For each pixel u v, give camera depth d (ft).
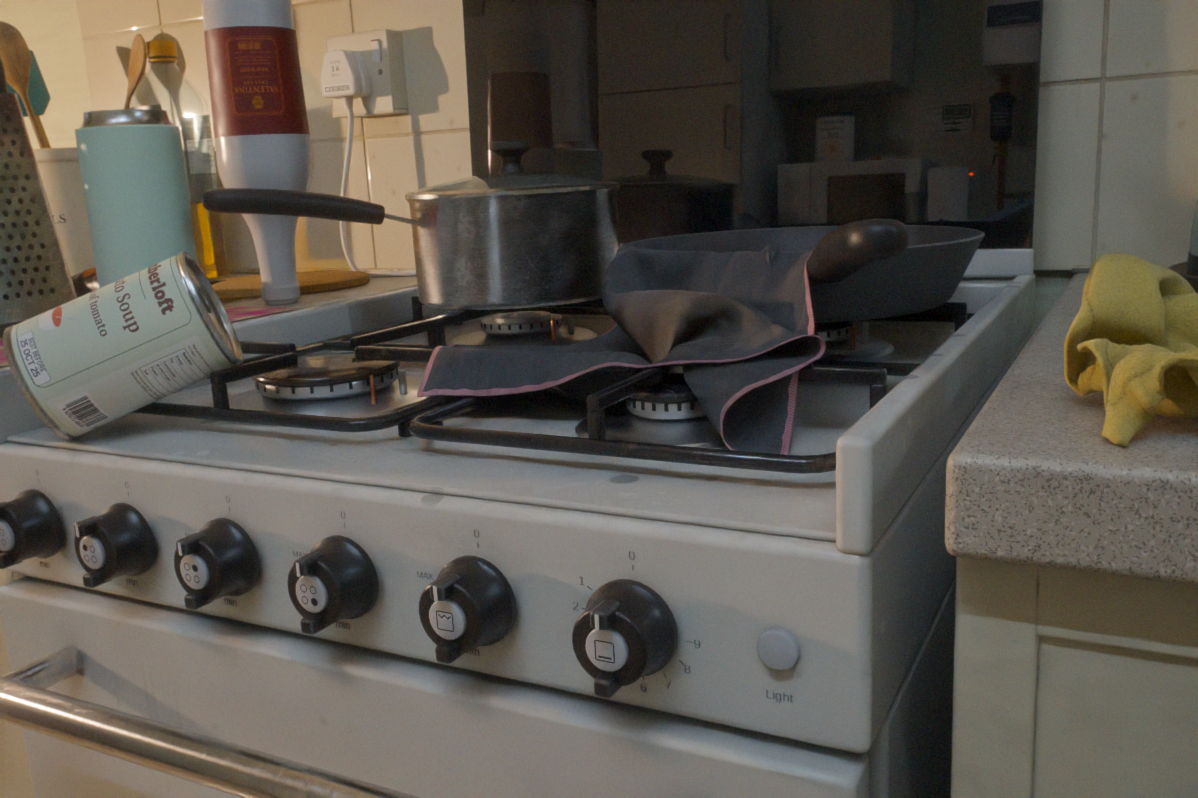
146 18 4.315
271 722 1.848
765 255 2.139
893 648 1.456
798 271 2.073
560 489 1.589
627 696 1.518
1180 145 2.709
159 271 2.017
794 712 1.395
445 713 1.646
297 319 2.847
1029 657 1.290
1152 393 1.219
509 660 1.608
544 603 1.553
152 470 1.912
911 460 1.494
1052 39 2.794
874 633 1.345
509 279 2.721
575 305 2.927
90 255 4.131
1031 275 2.811
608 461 1.727
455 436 1.780
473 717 1.620
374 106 3.768
